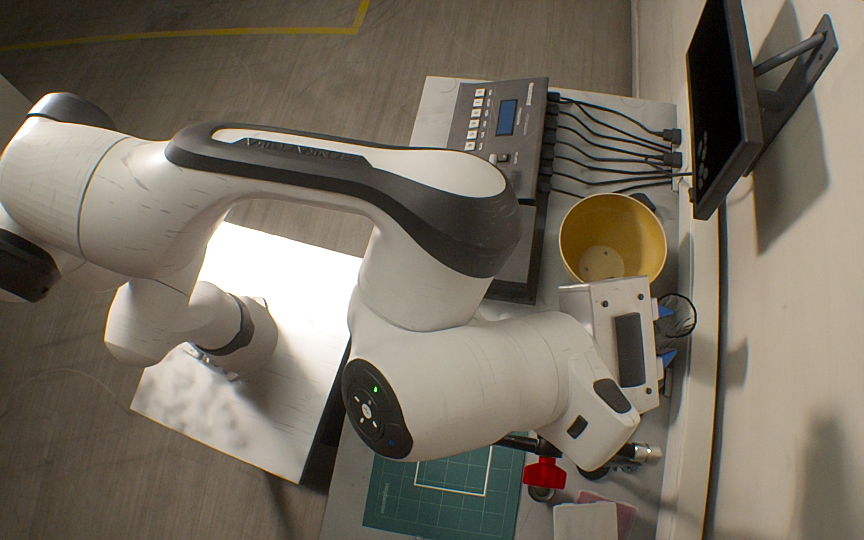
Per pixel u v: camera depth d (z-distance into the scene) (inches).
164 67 92.82
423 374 12.86
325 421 41.01
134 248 14.38
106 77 94.53
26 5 111.48
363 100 83.38
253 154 13.45
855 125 19.05
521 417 14.37
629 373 17.39
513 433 34.41
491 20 87.01
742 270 30.96
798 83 24.14
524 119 40.05
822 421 19.16
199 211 13.98
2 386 72.50
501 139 40.13
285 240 45.59
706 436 29.59
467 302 15.00
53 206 13.78
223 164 13.41
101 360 72.19
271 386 41.02
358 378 13.30
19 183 13.73
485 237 13.35
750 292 29.27
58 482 65.88
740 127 21.94
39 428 69.24
